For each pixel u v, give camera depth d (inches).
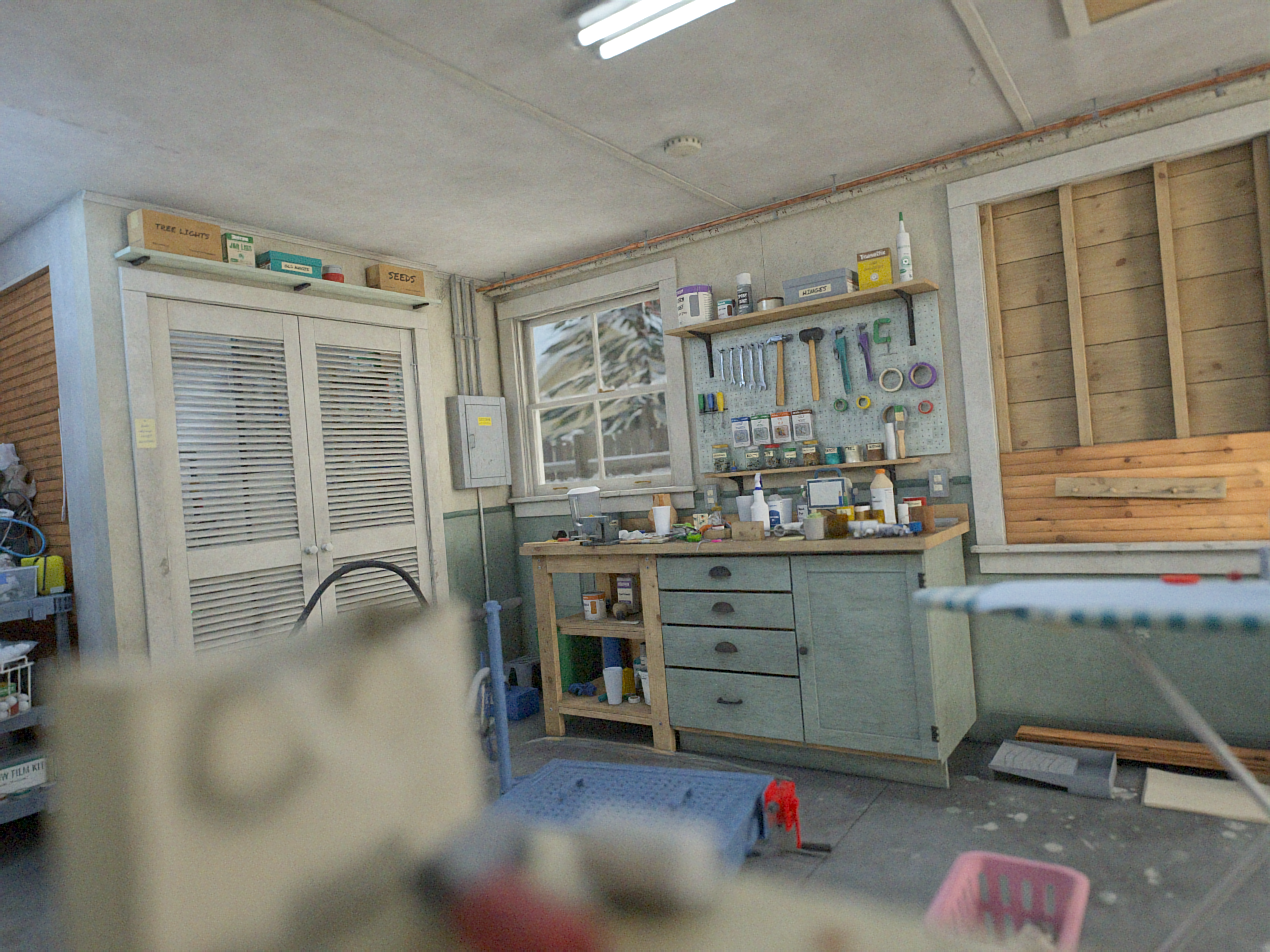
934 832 99.24
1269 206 105.70
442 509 164.76
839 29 87.94
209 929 18.89
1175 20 91.96
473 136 107.07
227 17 76.76
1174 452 112.18
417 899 20.83
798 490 144.28
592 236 155.47
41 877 107.37
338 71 88.06
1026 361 124.58
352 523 148.00
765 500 148.41
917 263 130.99
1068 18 88.54
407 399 159.50
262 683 19.37
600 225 149.12
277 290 138.10
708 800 97.31
